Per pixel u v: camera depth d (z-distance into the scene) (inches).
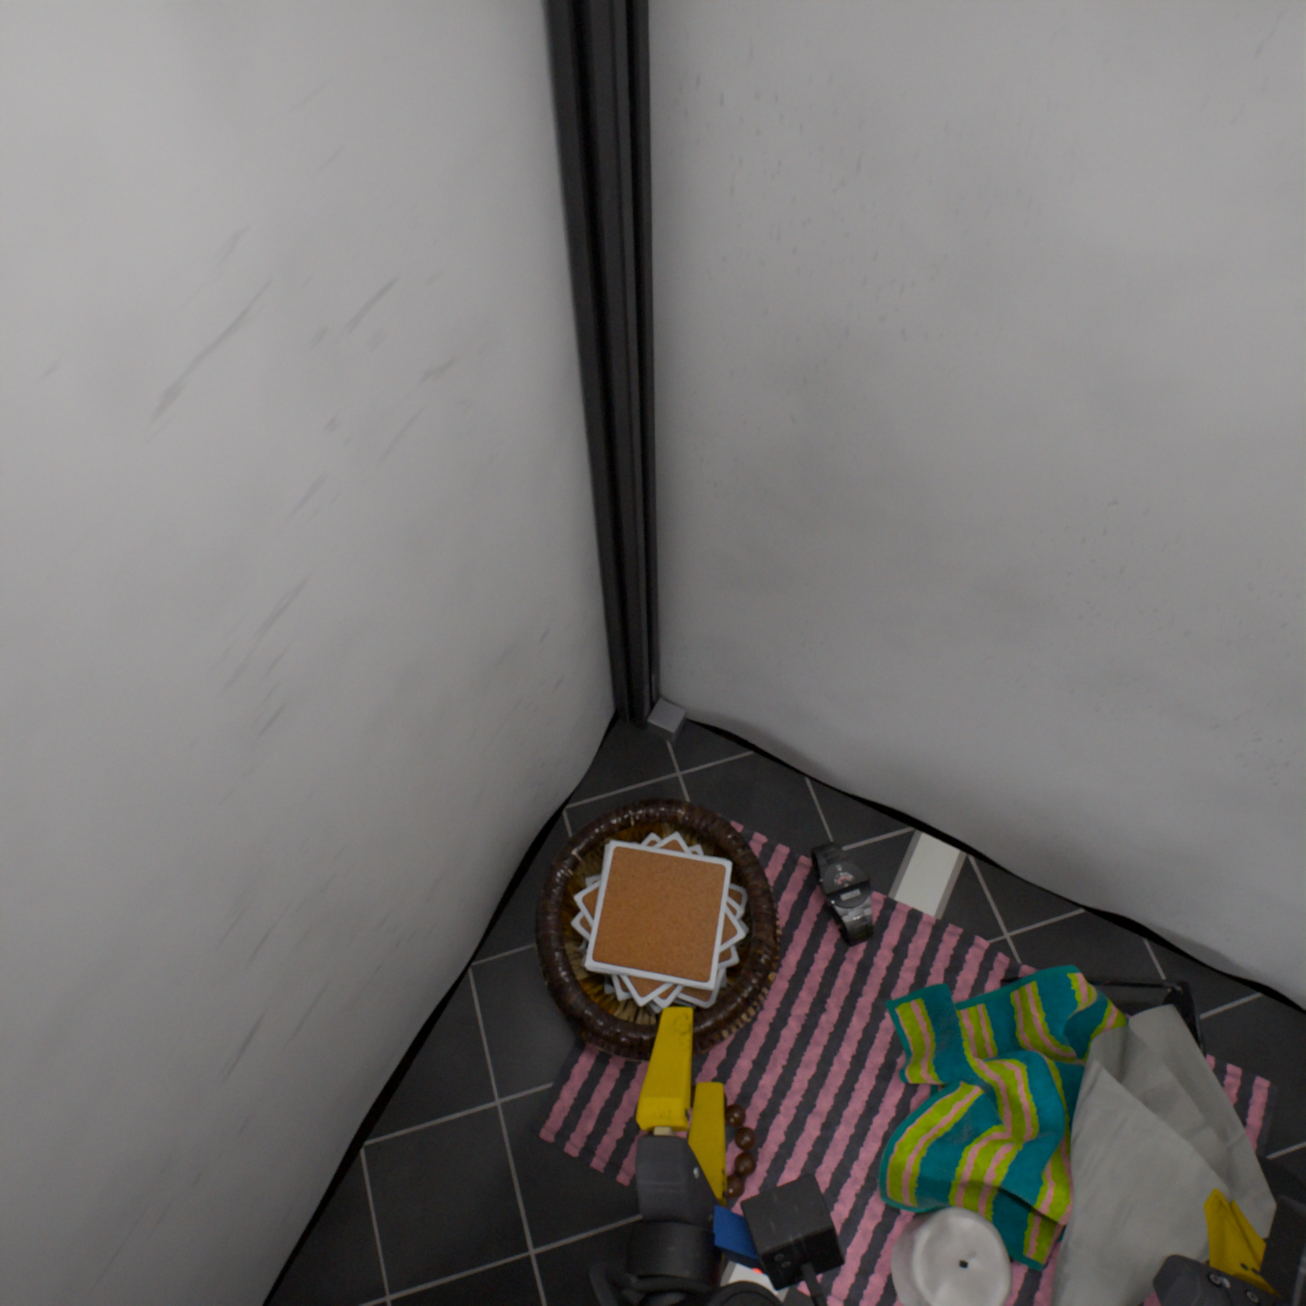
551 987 31.08
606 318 21.08
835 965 34.38
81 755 13.78
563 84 16.52
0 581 11.32
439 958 31.81
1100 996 32.89
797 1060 33.00
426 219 15.50
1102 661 24.42
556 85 16.62
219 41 10.80
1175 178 14.36
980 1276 27.74
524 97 16.24
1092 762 27.95
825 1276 30.12
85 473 11.71
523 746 30.91
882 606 26.53
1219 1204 26.03
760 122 16.93
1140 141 14.14
